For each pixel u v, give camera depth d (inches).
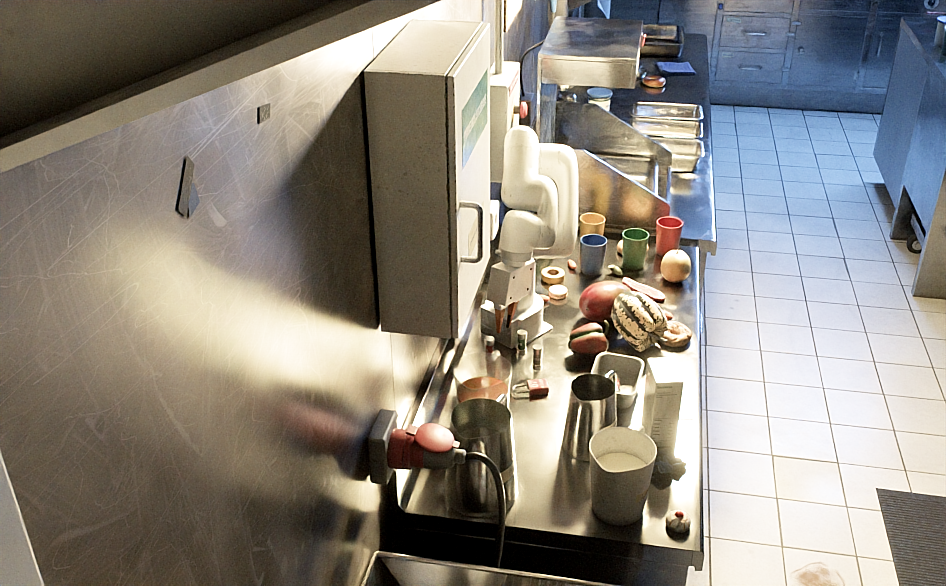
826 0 233.87
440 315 63.86
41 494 29.16
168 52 22.43
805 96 248.13
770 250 183.20
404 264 62.43
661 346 91.40
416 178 59.18
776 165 218.62
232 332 41.65
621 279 102.48
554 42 108.18
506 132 95.40
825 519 121.14
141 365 34.29
